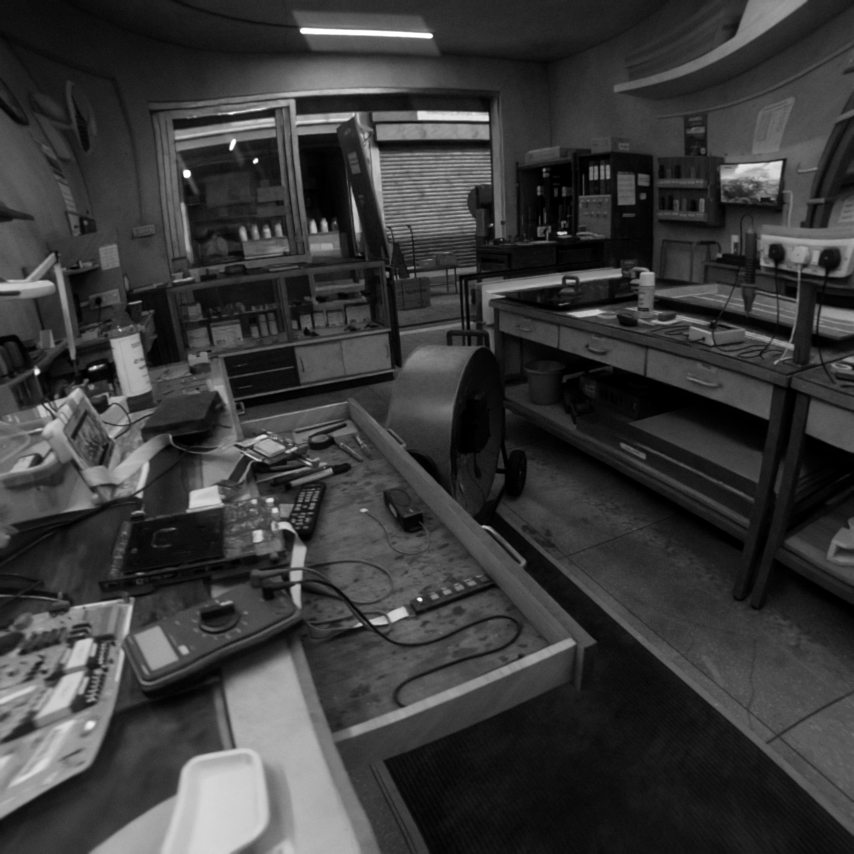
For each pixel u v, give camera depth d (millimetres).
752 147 3465
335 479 1036
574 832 973
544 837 970
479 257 4525
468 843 970
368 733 468
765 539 1532
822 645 1358
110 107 3859
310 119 8413
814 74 3128
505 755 1188
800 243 1190
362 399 3733
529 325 2396
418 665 592
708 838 960
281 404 3745
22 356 1437
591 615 1618
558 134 5510
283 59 4253
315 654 615
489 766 1162
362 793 1104
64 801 381
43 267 1304
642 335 1740
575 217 4923
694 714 1218
